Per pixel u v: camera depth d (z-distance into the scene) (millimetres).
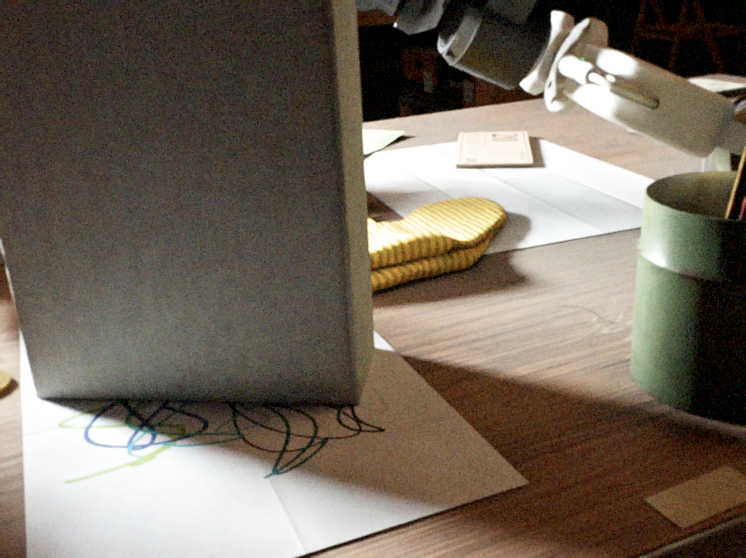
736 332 312
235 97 306
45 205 333
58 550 273
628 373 366
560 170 691
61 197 331
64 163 325
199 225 328
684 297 318
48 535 280
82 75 311
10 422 353
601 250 512
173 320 346
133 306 345
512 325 418
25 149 325
